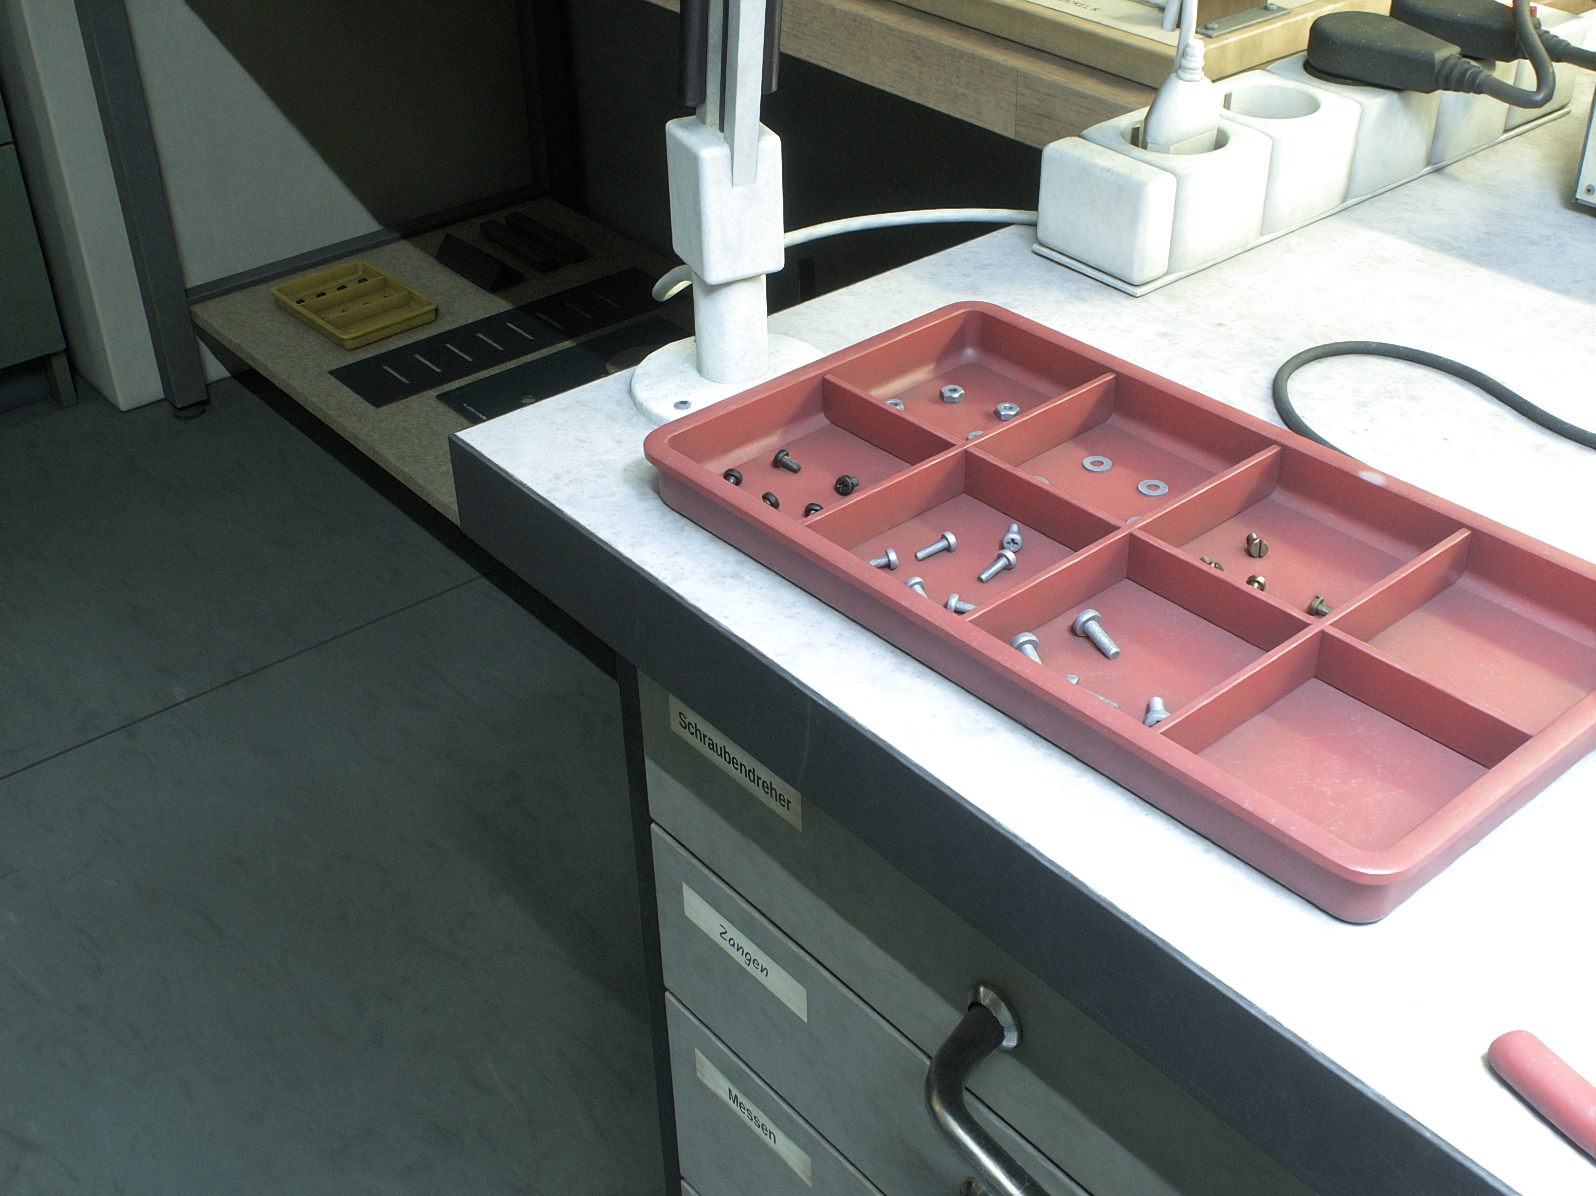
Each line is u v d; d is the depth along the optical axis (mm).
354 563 2051
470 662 1896
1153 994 437
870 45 997
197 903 1616
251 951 1567
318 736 1803
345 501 2159
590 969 1541
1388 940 427
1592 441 603
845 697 506
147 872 1650
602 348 2142
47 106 2130
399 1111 1424
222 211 2313
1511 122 820
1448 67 735
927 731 494
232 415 2335
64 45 2111
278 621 1963
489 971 1542
